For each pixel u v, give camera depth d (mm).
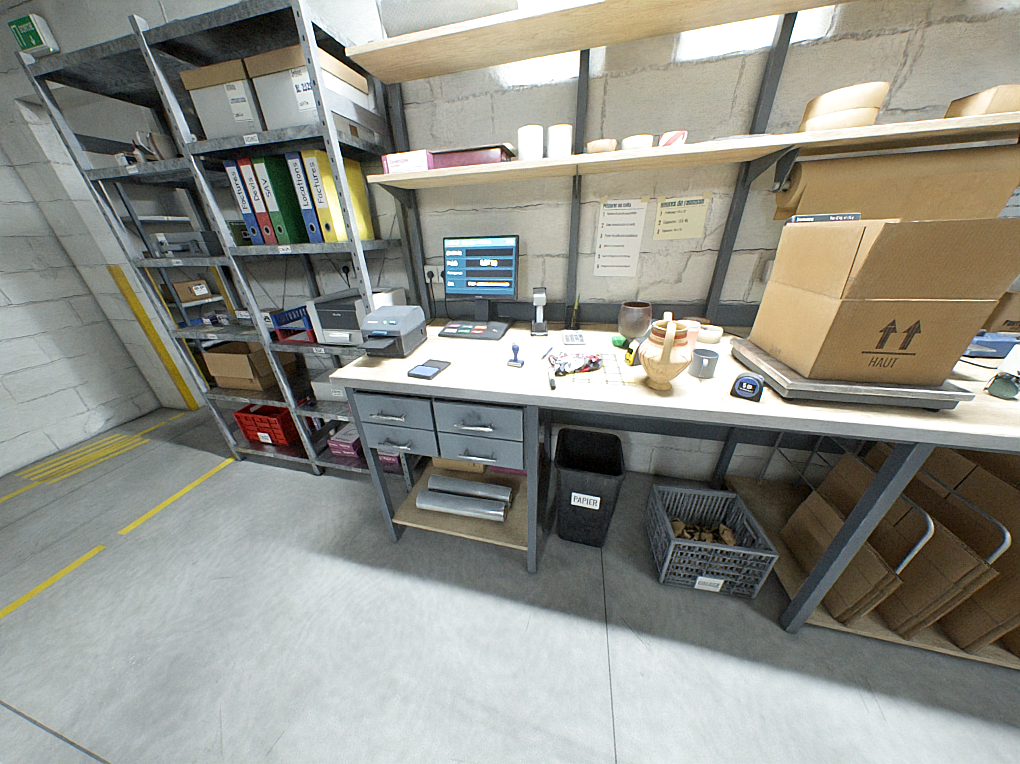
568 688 1009
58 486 1963
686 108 1119
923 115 990
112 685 1063
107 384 2517
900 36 934
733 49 1028
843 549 915
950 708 934
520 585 1306
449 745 908
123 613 1270
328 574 1381
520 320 1597
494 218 1442
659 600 1232
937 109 977
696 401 822
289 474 1977
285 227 1355
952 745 869
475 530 1377
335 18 1259
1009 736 880
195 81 1149
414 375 1022
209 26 995
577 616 1194
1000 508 940
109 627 1225
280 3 921
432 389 981
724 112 1099
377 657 1103
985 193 864
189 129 1208
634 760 868
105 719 987
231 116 1180
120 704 1018
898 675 1005
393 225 1576
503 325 1418
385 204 1539
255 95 1144
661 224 1290
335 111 1074
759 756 866
